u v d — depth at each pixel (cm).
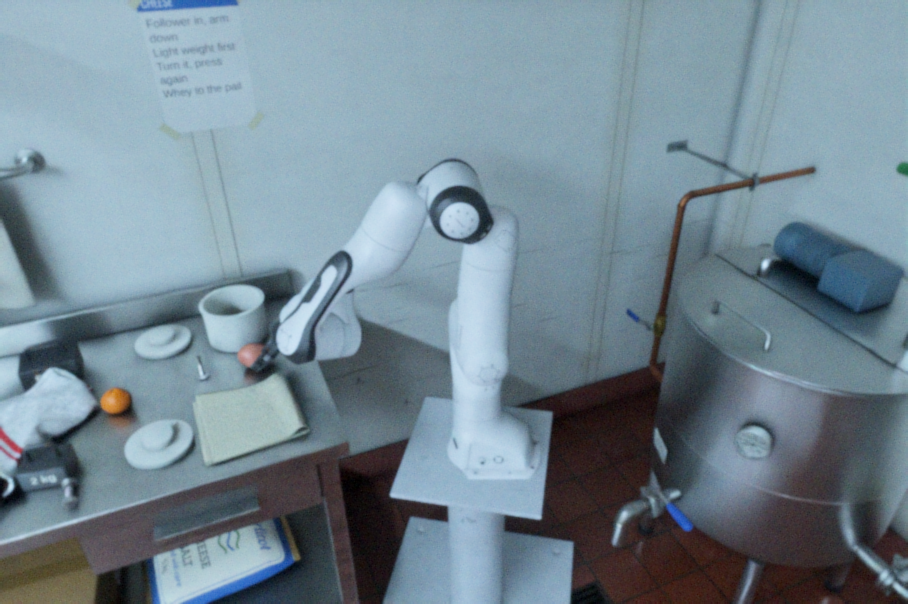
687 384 159.4
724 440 152.7
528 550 207.1
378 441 230.0
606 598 194.3
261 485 135.8
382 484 232.3
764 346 142.2
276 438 135.8
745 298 160.5
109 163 153.3
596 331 246.0
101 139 150.2
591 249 225.0
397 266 127.0
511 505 144.9
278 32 153.7
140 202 160.2
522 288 221.5
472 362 130.4
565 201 210.6
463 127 184.0
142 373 155.6
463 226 115.5
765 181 191.1
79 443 136.1
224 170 164.3
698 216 237.4
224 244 173.6
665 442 174.8
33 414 138.6
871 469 142.2
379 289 199.4
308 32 156.2
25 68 138.1
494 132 188.6
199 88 152.9
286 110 163.0
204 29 147.3
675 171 222.6
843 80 182.9
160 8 142.2
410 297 205.3
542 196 206.1
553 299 229.5
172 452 131.7
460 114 181.7
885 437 137.2
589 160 206.4
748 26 205.2
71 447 129.5
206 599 169.5
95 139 149.7
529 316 229.0
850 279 153.5
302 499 142.2
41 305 162.9
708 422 155.0
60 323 163.1
